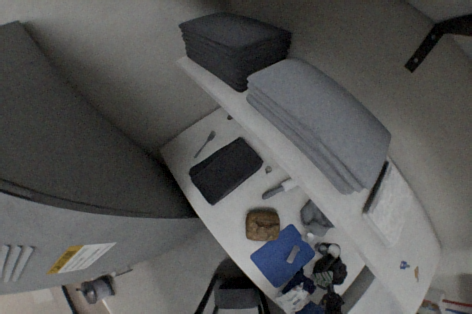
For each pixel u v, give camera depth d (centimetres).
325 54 31.1
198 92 74.5
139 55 38.3
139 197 39.8
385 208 23.1
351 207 26.1
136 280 112.9
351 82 30.4
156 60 44.8
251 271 57.4
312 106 25.1
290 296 47.9
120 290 102.7
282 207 70.0
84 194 18.1
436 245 18.0
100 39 23.5
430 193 21.2
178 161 79.3
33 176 7.7
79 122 25.1
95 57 26.4
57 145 14.9
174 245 117.1
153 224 43.7
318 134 23.1
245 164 69.1
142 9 25.7
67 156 17.1
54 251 12.0
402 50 14.4
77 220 15.3
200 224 116.9
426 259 17.2
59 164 14.2
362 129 23.4
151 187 54.1
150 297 105.9
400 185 25.0
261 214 62.5
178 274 122.4
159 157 91.0
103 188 25.1
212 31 28.0
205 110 90.0
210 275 124.3
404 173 28.4
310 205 65.4
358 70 26.6
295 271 56.7
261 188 73.9
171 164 78.5
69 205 13.3
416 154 22.8
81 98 29.1
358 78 28.0
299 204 70.4
